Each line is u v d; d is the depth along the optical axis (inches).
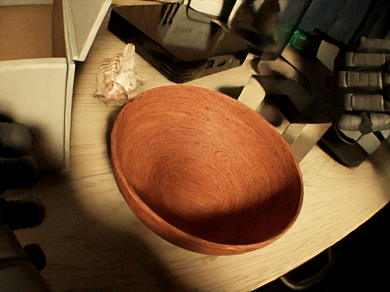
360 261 47.27
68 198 6.35
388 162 14.24
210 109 8.19
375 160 13.63
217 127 8.35
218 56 12.16
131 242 6.21
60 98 5.10
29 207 3.43
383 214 42.59
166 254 6.33
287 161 7.25
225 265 6.61
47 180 6.44
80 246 5.65
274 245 7.55
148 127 7.39
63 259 5.29
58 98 5.07
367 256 52.03
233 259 6.81
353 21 31.28
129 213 6.73
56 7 8.96
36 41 10.05
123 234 6.27
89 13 4.65
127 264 5.81
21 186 3.36
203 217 7.04
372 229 58.52
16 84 4.35
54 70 4.57
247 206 7.29
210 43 12.81
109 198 6.81
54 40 8.71
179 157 8.02
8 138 2.87
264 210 6.91
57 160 6.35
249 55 16.57
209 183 7.91
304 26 28.74
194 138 8.28
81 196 6.54
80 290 4.95
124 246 6.09
